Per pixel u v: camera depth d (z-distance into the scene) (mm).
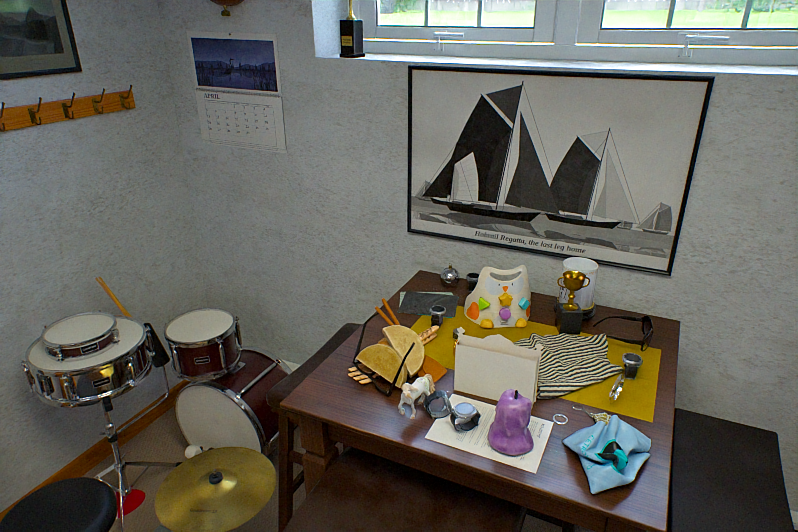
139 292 2436
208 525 1548
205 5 2180
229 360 2159
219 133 2376
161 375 2635
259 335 2744
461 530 1226
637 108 1671
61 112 1981
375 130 2071
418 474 1386
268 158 2324
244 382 2207
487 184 1953
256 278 2609
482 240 2039
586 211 1845
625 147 1724
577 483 1125
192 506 1597
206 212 2587
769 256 1682
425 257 2182
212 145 2424
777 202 1623
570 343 1564
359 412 1316
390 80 1975
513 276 2054
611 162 1757
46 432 2168
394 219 2177
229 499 1615
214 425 2242
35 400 2104
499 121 1855
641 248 1816
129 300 2397
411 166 2049
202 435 2301
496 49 2020
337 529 1233
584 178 1809
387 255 2253
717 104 1595
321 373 1454
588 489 1111
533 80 1764
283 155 2287
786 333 1742
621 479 1087
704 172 1671
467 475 1246
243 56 2189
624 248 1838
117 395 1872
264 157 2331
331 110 2117
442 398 1286
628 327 1658
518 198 1925
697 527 1221
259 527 2099
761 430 1485
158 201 2440
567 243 1912
